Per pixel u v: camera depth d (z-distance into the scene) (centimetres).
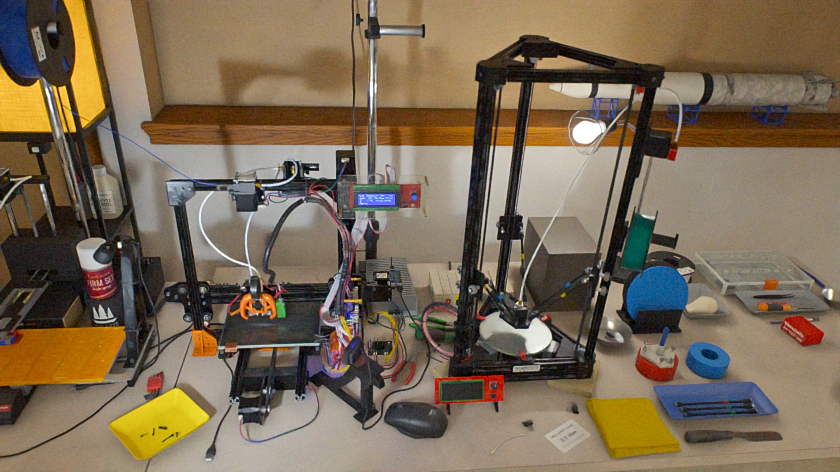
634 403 132.4
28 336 137.6
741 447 125.3
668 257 184.0
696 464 124.3
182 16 173.1
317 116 181.9
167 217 186.7
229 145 177.7
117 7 156.5
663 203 204.4
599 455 121.7
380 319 157.6
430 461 118.4
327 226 194.4
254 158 180.5
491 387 128.8
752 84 189.1
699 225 210.5
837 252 223.3
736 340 156.9
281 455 118.0
